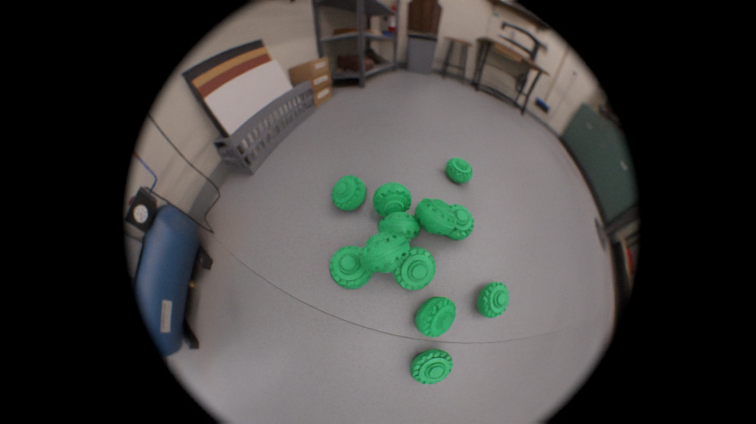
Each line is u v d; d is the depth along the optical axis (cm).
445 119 63.2
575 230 38.4
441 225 26.5
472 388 18.4
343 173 44.4
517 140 65.5
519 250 34.8
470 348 24.4
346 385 20.6
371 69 83.6
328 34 48.3
